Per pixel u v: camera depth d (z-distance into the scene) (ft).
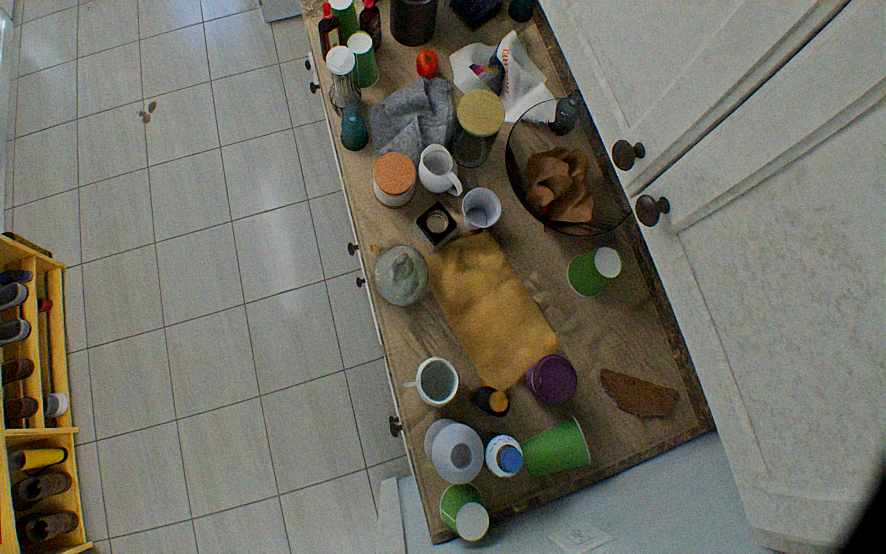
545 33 4.154
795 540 1.226
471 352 3.238
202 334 6.147
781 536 1.287
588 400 3.158
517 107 3.850
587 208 3.321
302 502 5.522
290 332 6.182
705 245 1.472
